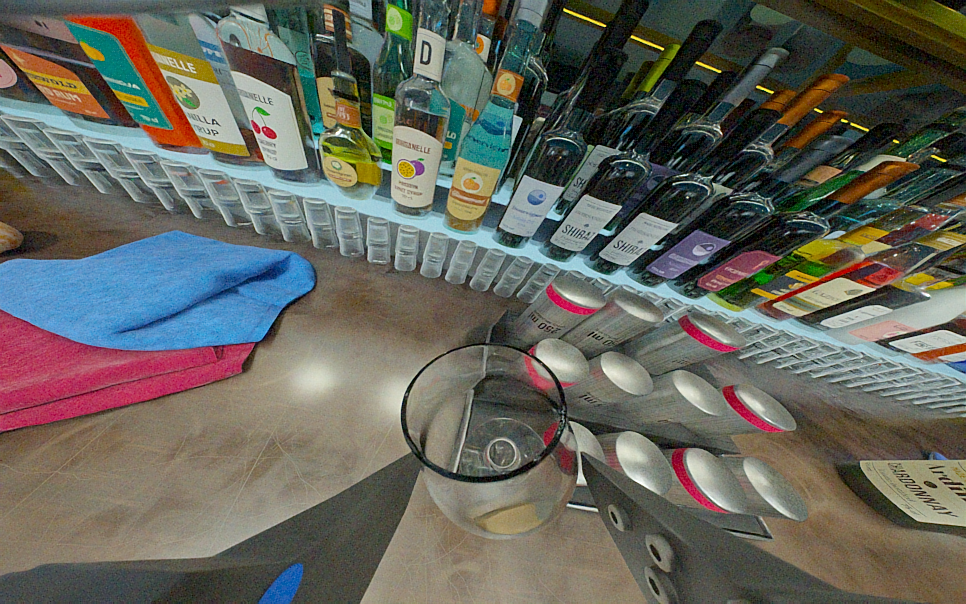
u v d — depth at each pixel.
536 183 0.324
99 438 0.167
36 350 0.184
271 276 0.318
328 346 0.270
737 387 0.241
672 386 0.220
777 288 0.404
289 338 0.265
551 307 0.225
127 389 0.186
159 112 0.329
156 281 0.225
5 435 0.157
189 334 0.212
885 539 0.262
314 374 0.241
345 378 0.246
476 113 0.403
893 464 0.292
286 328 0.274
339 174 0.346
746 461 0.220
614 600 0.170
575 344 0.277
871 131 0.369
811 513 0.263
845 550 0.241
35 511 0.137
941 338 0.442
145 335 0.195
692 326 0.239
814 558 0.227
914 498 0.266
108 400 0.178
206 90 0.299
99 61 0.284
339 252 0.422
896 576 0.234
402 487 0.075
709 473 0.201
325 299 0.325
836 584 0.215
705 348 0.235
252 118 0.310
